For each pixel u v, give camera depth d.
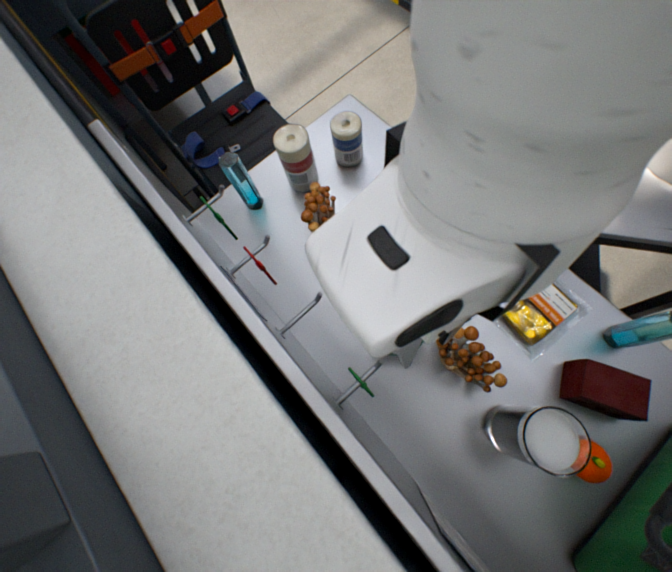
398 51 1.831
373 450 0.288
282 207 0.584
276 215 0.580
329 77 1.816
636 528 0.355
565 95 0.072
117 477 0.234
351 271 0.143
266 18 2.004
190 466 0.232
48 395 0.241
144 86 1.027
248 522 0.218
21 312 0.280
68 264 0.291
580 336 0.475
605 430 0.437
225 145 1.084
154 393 0.250
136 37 0.926
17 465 0.189
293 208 0.582
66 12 0.807
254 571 0.210
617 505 0.399
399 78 1.771
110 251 0.291
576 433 0.339
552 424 0.344
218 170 1.074
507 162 0.094
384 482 0.251
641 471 0.408
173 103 1.855
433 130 0.107
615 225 0.607
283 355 0.287
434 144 0.110
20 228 0.307
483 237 0.117
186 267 0.439
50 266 0.292
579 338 0.475
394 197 0.148
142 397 0.250
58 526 0.184
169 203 0.367
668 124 0.076
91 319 0.273
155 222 0.492
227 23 1.053
